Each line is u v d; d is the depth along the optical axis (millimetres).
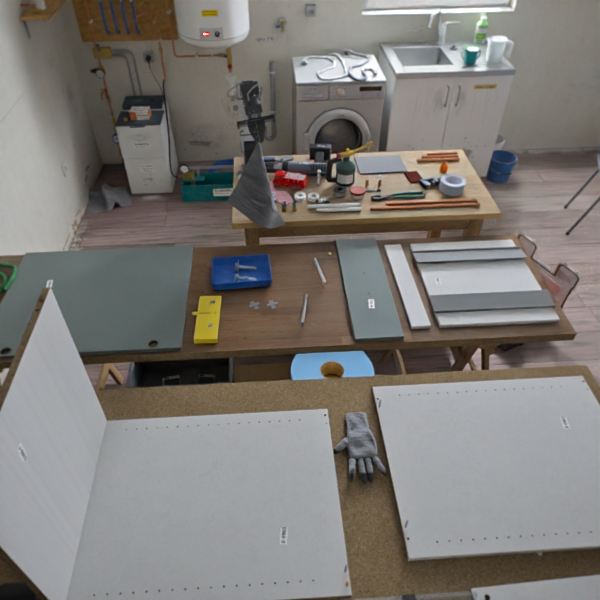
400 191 2513
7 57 2870
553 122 4458
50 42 3473
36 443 1187
